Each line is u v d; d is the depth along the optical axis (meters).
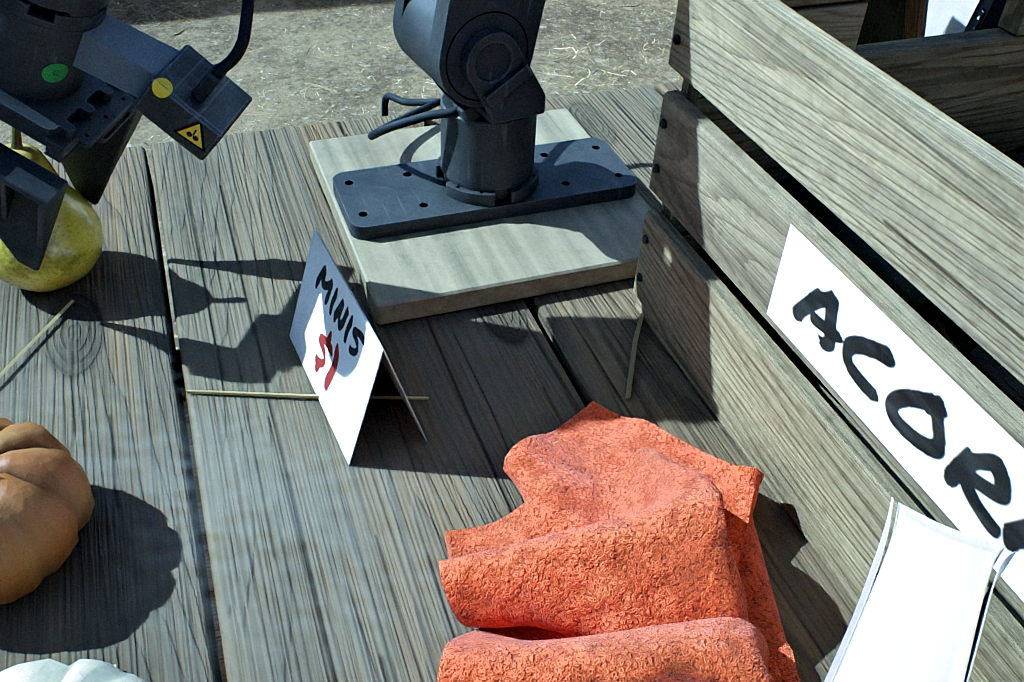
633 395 0.547
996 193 0.319
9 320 0.571
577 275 0.611
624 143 0.769
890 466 0.497
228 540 0.458
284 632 0.422
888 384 0.387
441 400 0.537
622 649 0.360
